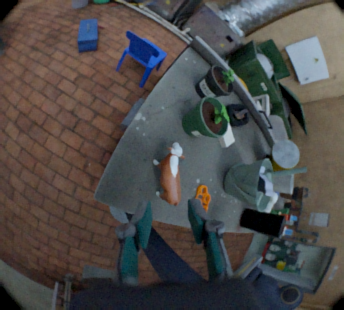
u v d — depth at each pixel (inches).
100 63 34.32
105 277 28.39
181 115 13.38
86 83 32.11
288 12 27.45
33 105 21.53
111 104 37.22
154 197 11.13
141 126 10.93
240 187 13.15
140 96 42.98
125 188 9.81
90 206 31.57
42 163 24.08
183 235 48.94
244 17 42.07
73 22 23.70
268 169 14.38
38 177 22.83
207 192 14.10
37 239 18.08
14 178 16.87
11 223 12.41
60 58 25.00
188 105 14.03
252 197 11.01
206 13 42.10
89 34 25.11
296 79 73.44
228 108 17.05
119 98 38.73
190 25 53.30
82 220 29.38
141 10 40.44
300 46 43.19
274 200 24.47
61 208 26.13
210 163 15.28
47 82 23.73
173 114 12.84
